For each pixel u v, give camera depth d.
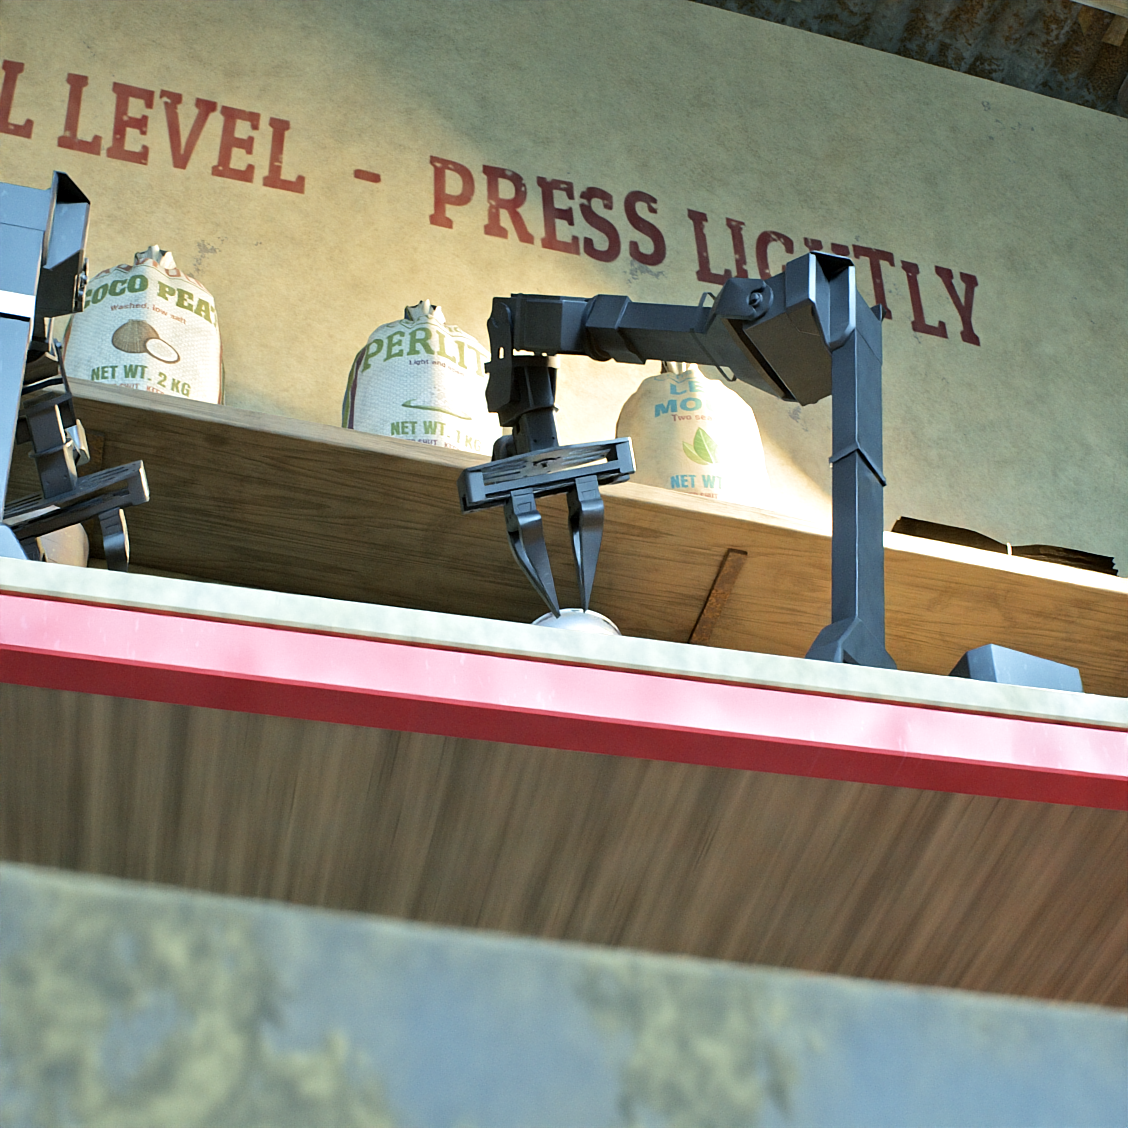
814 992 0.106
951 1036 0.107
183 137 2.832
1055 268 3.243
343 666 0.942
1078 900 1.147
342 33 3.046
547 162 3.021
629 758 1.031
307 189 2.847
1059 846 1.106
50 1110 0.091
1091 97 3.662
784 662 1.001
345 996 0.098
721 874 1.111
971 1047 0.107
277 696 0.938
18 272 1.311
